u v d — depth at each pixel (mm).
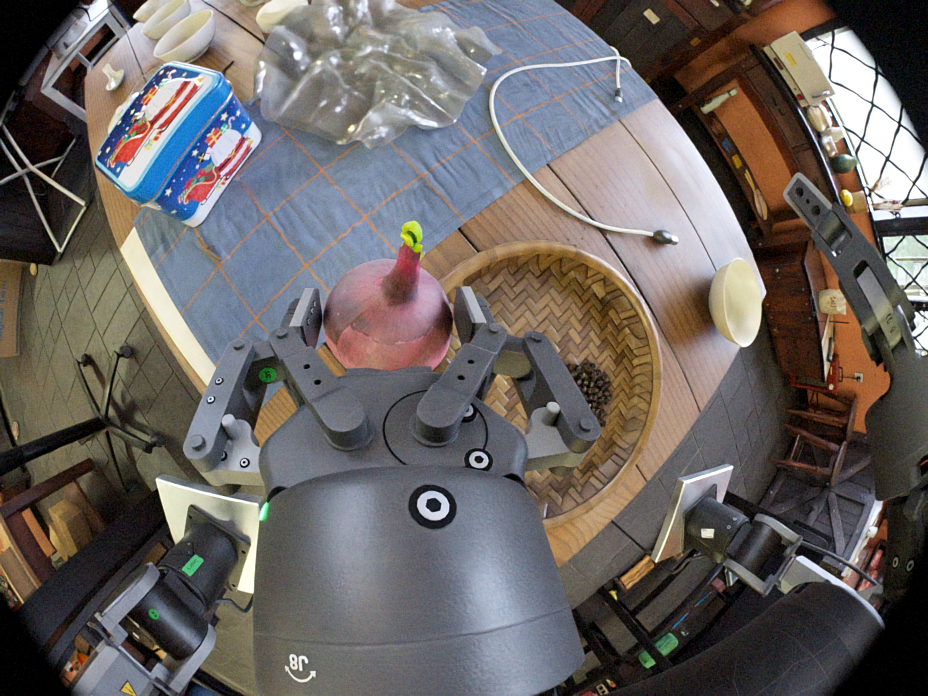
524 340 132
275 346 111
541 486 300
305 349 105
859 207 421
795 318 1081
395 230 261
